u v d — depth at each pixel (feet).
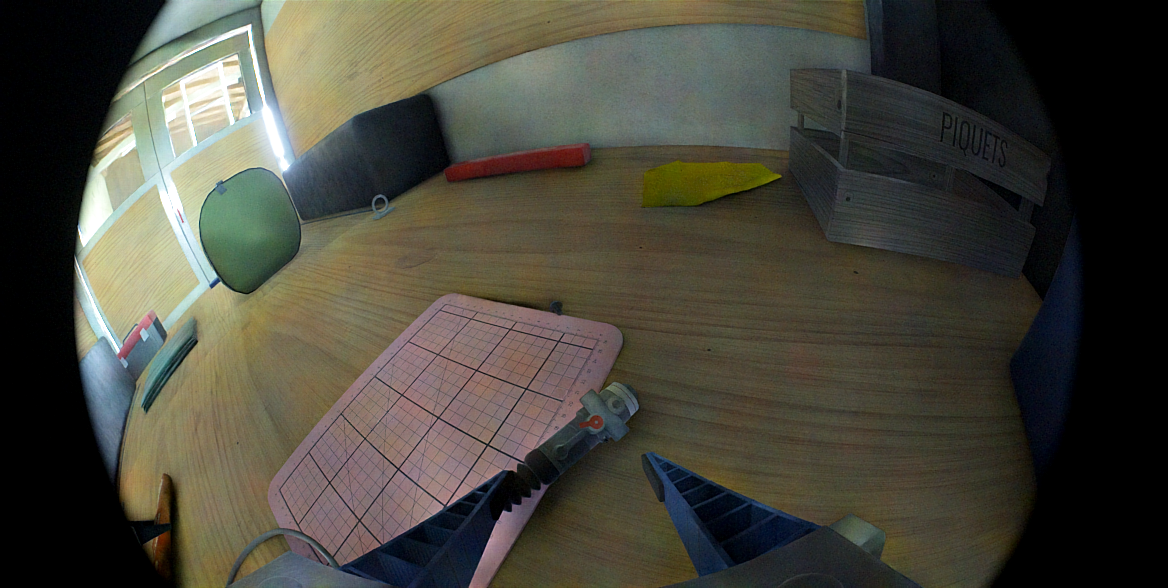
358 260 1.684
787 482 0.435
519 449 0.600
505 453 0.596
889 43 0.951
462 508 0.278
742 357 0.690
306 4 2.277
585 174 2.059
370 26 2.449
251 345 1.157
